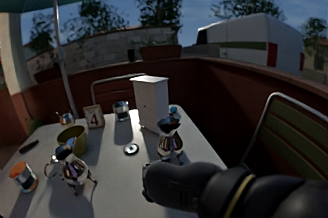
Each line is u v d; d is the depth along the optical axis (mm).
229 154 1135
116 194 247
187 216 198
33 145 399
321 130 249
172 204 123
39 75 1265
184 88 1644
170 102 1703
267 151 663
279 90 533
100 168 314
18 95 1224
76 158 236
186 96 1697
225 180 87
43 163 317
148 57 1460
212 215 75
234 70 905
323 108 288
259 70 634
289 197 52
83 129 383
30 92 1287
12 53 957
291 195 52
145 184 145
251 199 69
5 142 1500
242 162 654
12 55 966
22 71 1220
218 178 95
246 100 833
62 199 219
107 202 228
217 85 1211
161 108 401
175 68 1513
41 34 4561
